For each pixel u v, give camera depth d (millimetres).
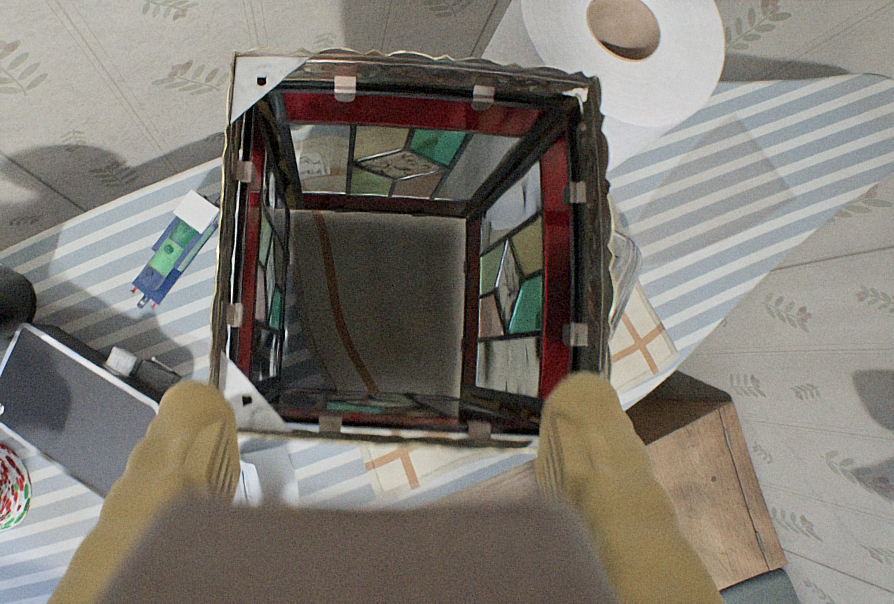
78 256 511
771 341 716
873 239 542
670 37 248
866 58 499
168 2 378
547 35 253
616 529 80
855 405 620
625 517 83
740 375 803
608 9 266
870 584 692
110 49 409
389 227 486
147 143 596
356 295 484
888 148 444
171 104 532
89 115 495
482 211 391
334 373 482
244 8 417
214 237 500
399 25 513
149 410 433
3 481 476
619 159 299
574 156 229
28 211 643
